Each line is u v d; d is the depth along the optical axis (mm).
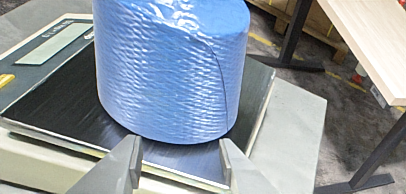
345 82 2376
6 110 285
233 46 288
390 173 2010
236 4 299
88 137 307
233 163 140
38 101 303
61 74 330
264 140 572
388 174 1935
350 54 2681
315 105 709
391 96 1022
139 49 254
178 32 247
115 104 302
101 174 110
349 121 2113
